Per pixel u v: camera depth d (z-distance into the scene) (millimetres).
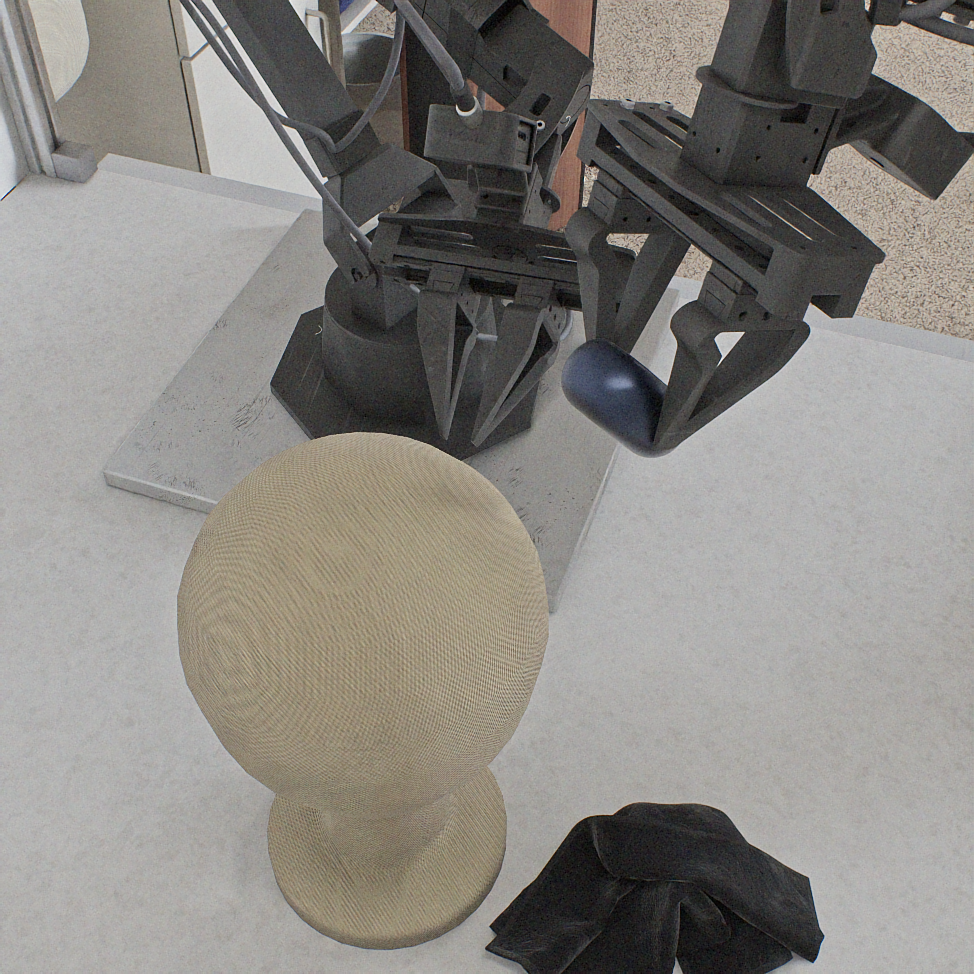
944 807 758
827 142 488
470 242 708
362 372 917
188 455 932
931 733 793
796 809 757
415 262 705
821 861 734
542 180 691
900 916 712
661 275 551
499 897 719
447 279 692
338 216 805
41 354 1034
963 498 928
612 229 527
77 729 794
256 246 1133
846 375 1019
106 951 697
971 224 2589
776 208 470
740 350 506
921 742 788
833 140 489
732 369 507
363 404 940
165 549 894
